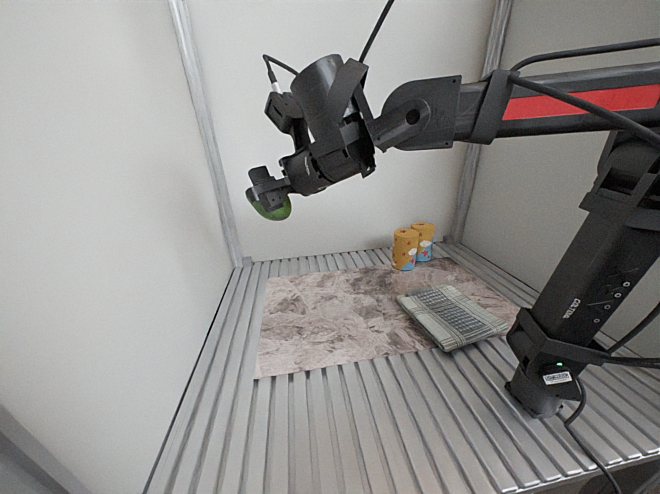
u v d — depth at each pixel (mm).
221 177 681
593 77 194
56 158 235
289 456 339
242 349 498
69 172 247
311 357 471
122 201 319
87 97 279
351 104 239
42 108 226
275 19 580
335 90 228
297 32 597
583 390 338
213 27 568
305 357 471
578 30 491
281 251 841
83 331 244
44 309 210
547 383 316
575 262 283
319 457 327
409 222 875
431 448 331
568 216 544
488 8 640
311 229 824
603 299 269
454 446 332
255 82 625
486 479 300
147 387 329
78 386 233
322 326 545
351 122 245
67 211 240
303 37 603
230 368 458
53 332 215
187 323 457
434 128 226
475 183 810
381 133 231
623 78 190
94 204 274
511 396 390
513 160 664
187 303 465
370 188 797
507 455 321
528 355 325
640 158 227
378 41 631
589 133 490
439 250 867
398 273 734
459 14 635
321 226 826
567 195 541
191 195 534
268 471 324
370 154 277
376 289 665
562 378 308
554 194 568
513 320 539
